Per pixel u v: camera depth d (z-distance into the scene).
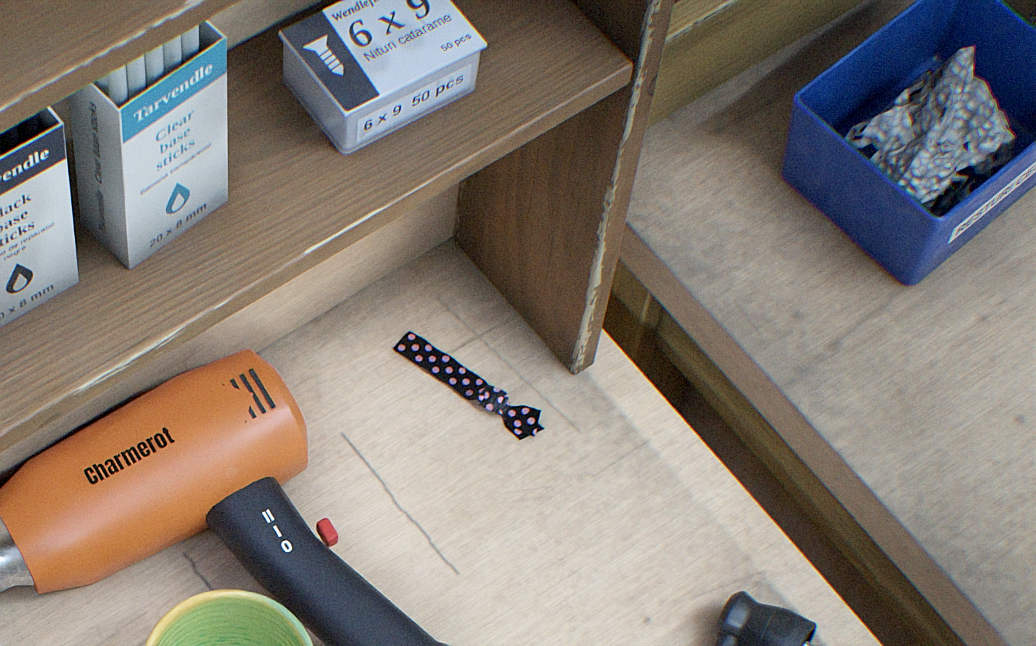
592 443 1.469
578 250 1.392
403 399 1.482
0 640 1.418
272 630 1.351
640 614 1.421
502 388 1.485
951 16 1.552
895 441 1.468
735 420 1.620
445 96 1.201
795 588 1.427
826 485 1.498
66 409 1.152
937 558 1.434
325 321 1.506
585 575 1.432
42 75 0.947
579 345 1.458
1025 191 1.534
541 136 1.356
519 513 1.449
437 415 1.477
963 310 1.507
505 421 1.474
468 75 1.196
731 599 1.391
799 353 1.494
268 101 1.211
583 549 1.439
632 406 1.479
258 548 1.390
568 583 1.430
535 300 1.475
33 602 1.428
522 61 1.221
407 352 1.493
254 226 1.180
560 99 1.211
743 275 1.518
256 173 1.193
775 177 1.549
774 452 1.598
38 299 1.158
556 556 1.437
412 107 1.192
